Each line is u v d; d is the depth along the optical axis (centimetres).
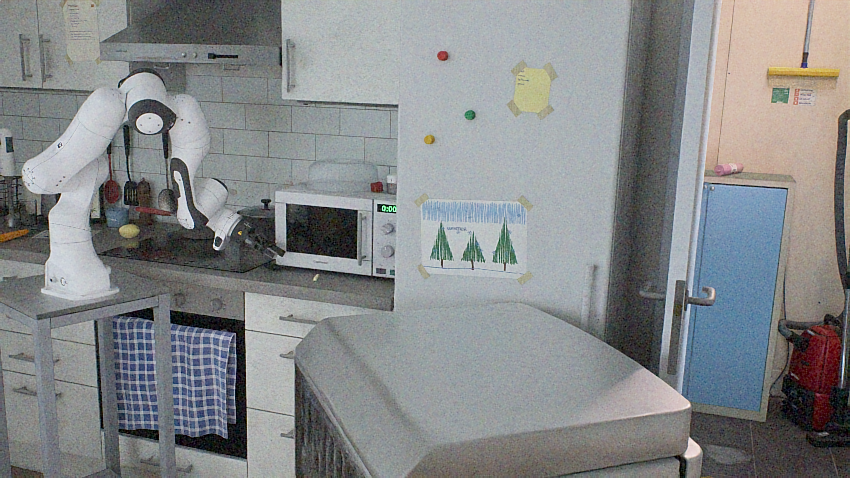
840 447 354.3
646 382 161.7
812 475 328.7
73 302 220.7
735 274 369.1
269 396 263.3
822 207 386.0
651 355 276.3
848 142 377.1
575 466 142.7
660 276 270.2
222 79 312.7
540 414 145.3
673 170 262.3
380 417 147.8
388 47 253.3
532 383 159.5
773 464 337.1
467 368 166.4
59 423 296.7
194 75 316.5
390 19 251.3
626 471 145.4
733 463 336.9
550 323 197.4
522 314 204.0
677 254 185.8
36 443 302.6
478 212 218.2
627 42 198.2
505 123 211.2
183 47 260.6
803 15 373.3
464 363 169.1
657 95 260.9
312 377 179.4
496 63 209.0
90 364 286.3
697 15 174.8
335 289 244.1
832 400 361.2
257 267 267.4
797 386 375.1
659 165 264.8
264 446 267.8
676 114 258.8
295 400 199.4
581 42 201.0
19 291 229.5
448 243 222.8
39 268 285.6
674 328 189.2
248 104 311.0
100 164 233.4
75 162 220.3
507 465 137.6
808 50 375.3
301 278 255.4
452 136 216.7
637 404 150.9
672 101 259.7
